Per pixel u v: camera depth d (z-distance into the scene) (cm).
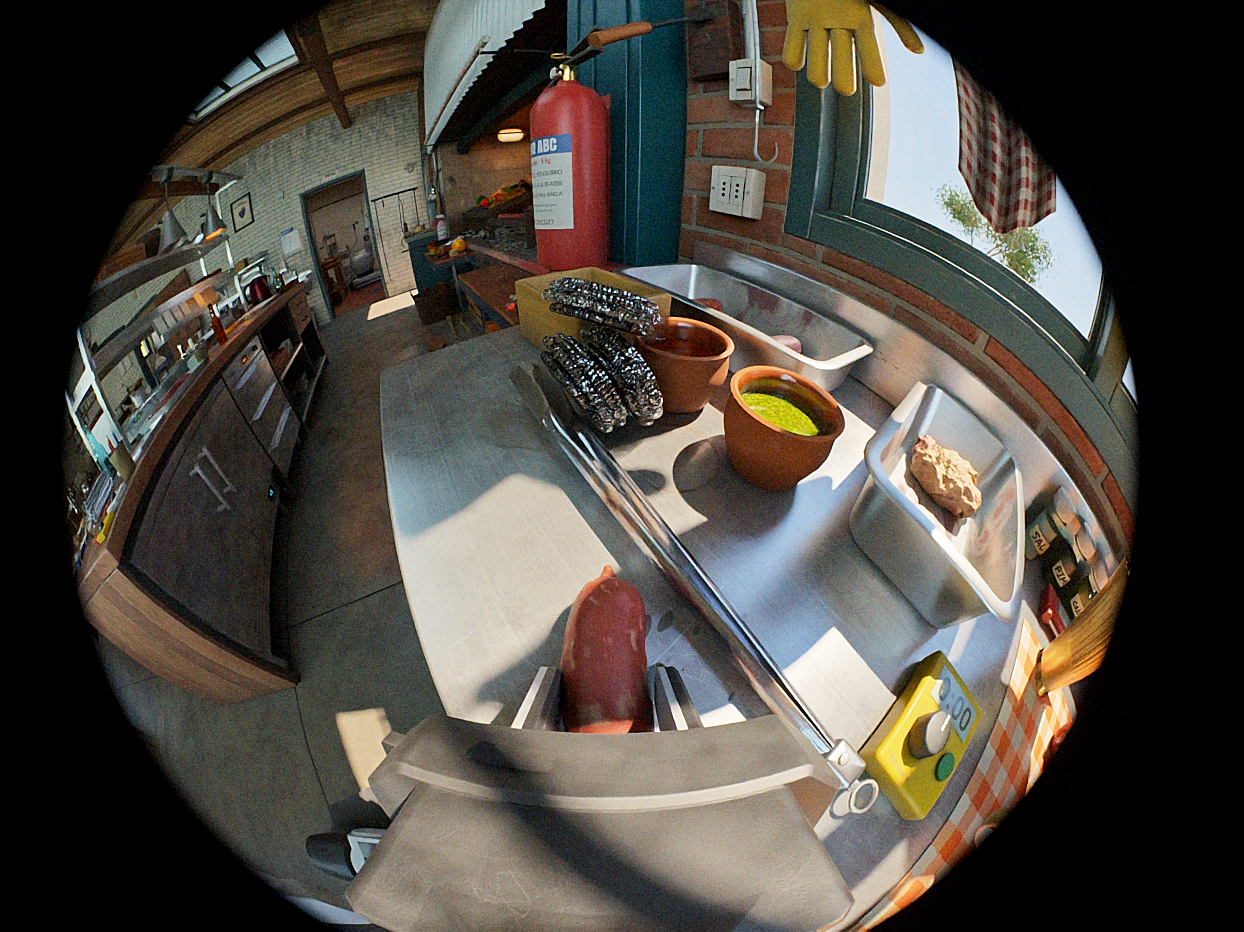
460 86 80.9
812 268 35.4
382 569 109.7
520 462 24.4
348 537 118.6
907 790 5.3
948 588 11.3
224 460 72.7
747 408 19.0
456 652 14.6
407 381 33.6
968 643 11.2
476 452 25.2
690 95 31.6
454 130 147.1
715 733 6.0
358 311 367.4
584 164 38.6
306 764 48.2
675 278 46.5
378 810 38.4
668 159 41.1
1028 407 14.4
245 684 51.2
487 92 89.7
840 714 11.1
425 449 25.5
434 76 102.8
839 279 32.7
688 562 17.4
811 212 30.7
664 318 28.8
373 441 163.2
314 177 207.2
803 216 32.0
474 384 32.2
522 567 18.4
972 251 16.0
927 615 13.0
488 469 23.9
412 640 91.6
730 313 44.5
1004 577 9.3
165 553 30.7
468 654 14.6
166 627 23.8
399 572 109.6
